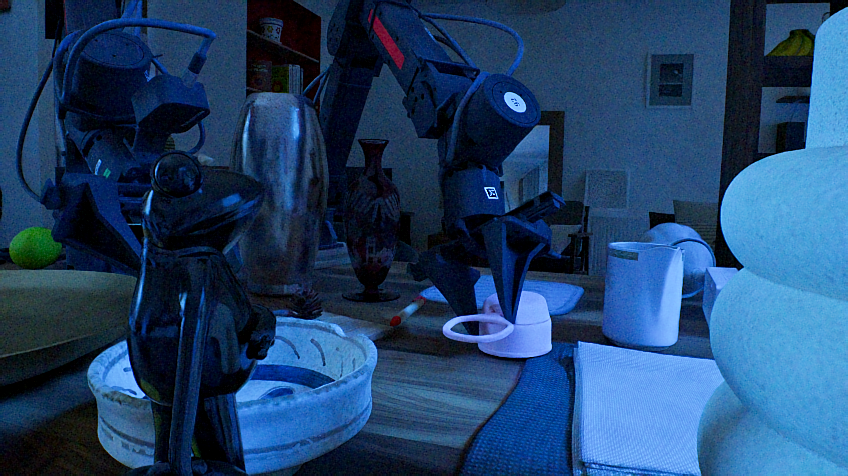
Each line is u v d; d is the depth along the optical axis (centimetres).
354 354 29.9
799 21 401.8
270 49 415.6
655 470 26.1
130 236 38.3
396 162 511.7
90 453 27.3
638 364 41.4
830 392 11.7
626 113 447.2
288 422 21.6
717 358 16.3
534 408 34.4
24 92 165.6
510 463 27.6
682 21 427.1
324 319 54.0
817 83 15.3
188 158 15.4
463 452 29.2
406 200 512.4
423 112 53.4
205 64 325.2
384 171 499.2
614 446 28.6
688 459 27.3
